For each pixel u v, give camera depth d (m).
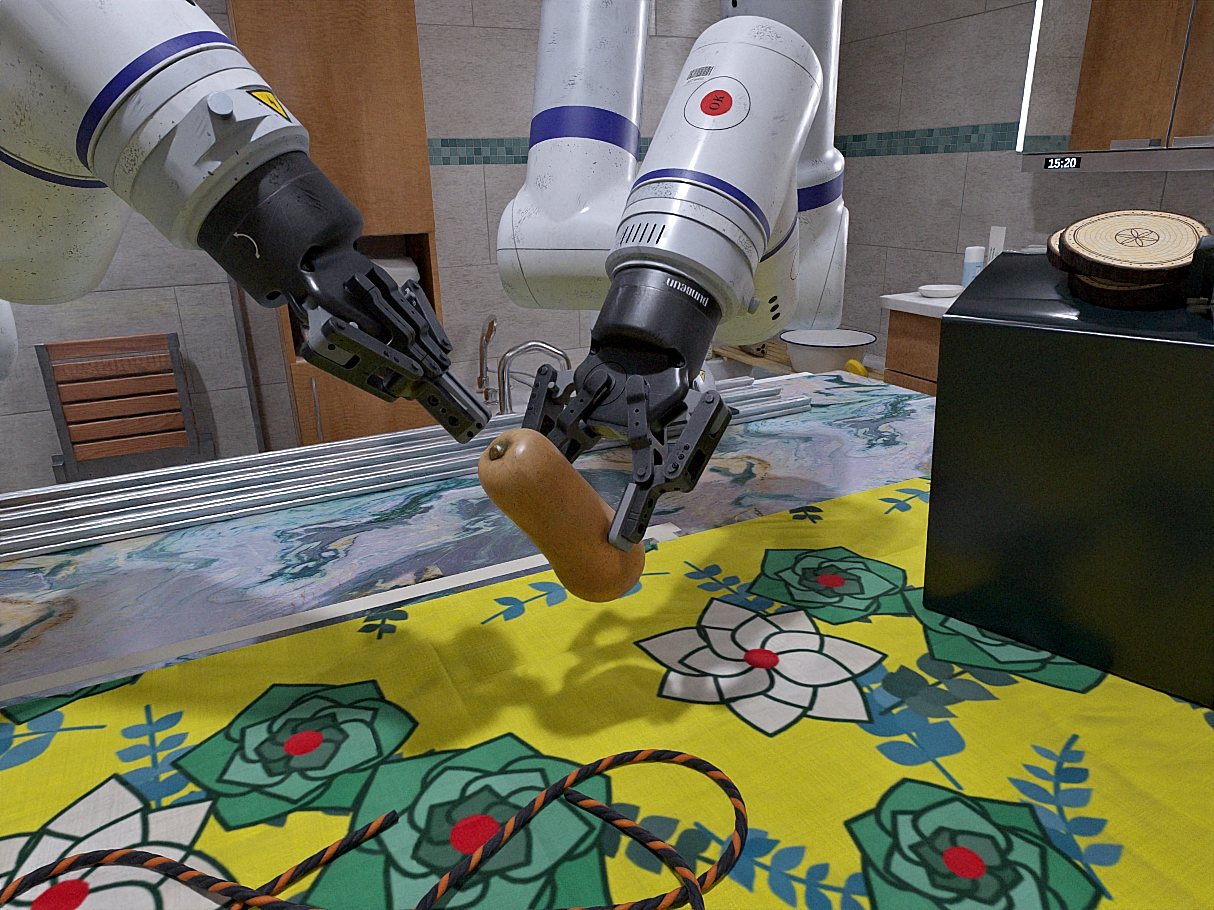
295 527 0.836
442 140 2.365
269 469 0.947
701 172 0.494
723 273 0.491
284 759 0.498
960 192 2.462
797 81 0.524
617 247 0.507
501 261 0.673
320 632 0.637
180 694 0.564
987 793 0.457
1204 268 0.455
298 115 1.876
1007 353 0.527
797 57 0.525
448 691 0.560
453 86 2.334
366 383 0.416
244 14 1.774
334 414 2.114
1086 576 0.545
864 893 0.396
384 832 0.440
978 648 0.594
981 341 0.536
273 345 2.333
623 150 0.672
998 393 0.541
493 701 0.548
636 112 0.685
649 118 2.616
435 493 0.917
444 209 2.425
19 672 0.597
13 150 0.413
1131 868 0.406
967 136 2.407
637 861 0.418
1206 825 0.431
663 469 0.461
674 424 1.070
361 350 0.399
